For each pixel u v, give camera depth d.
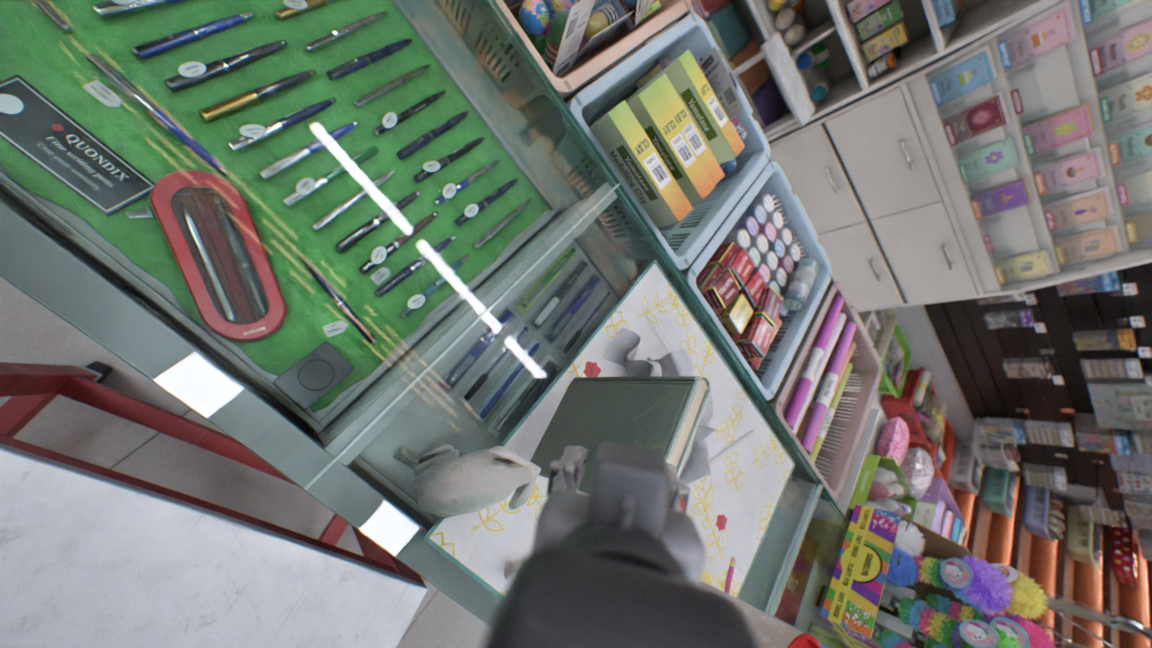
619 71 0.683
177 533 0.432
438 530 0.449
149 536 0.421
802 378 0.934
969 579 0.755
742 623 0.085
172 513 0.431
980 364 2.836
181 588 0.431
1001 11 1.574
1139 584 2.981
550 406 0.538
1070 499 3.202
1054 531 2.974
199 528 0.441
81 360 0.904
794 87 1.889
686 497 0.204
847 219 2.307
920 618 0.809
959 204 1.976
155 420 0.810
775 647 0.400
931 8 1.584
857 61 1.812
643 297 0.642
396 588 0.539
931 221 2.079
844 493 1.026
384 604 0.530
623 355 0.602
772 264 0.926
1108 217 1.861
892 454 1.053
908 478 1.093
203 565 0.441
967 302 2.607
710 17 2.042
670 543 0.132
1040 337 2.514
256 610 0.461
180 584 0.431
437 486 0.405
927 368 3.108
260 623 0.462
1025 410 2.882
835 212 2.319
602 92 0.659
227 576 0.450
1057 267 2.009
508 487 0.404
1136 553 3.089
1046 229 1.933
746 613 0.447
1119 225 1.860
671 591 0.088
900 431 1.082
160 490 0.451
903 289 2.398
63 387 0.752
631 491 0.128
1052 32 1.574
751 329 0.820
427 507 0.419
